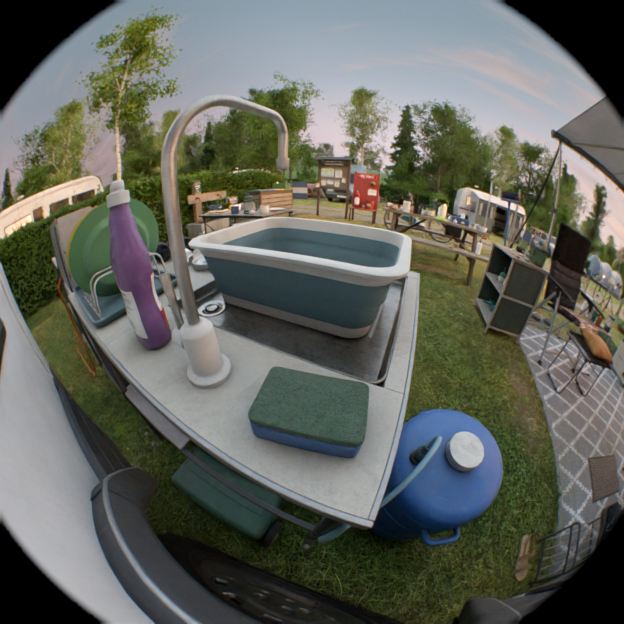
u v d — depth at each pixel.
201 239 0.361
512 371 1.217
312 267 0.274
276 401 0.179
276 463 0.160
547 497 0.409
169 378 0.227
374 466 0.158
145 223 0.364
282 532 0.556
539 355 1.346
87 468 0.148
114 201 0.169
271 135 5.240
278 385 0.194
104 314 0.323
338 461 0.163
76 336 1.341
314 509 0.130
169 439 0.523
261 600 0.188
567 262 1.105
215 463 0.630
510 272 1.299
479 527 0.451
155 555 0.067
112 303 0.359
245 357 0.267
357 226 0.481
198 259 0.542
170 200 0.138
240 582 0.248
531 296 1.273
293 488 0.142
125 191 0.175
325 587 0.368
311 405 0.177
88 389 0.947
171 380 0.225
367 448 0.173
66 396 0.248
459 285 2.532
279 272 0.304
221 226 3.786
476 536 0.424
